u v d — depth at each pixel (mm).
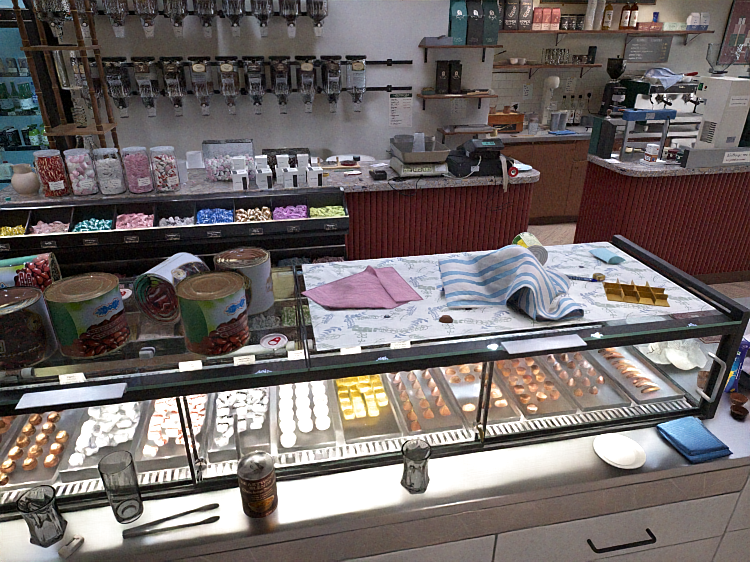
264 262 1230
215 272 1162
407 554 1171
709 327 1233
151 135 4339
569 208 5344
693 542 1370
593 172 4032
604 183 3916
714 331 1242
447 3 4338
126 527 1074
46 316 1086
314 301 1316
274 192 3109
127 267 3054
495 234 3601
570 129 5220
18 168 2927
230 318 1080
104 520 1089
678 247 3934
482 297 1305
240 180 3104
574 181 5222
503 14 4789
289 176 3146
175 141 4394
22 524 1080
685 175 3674
